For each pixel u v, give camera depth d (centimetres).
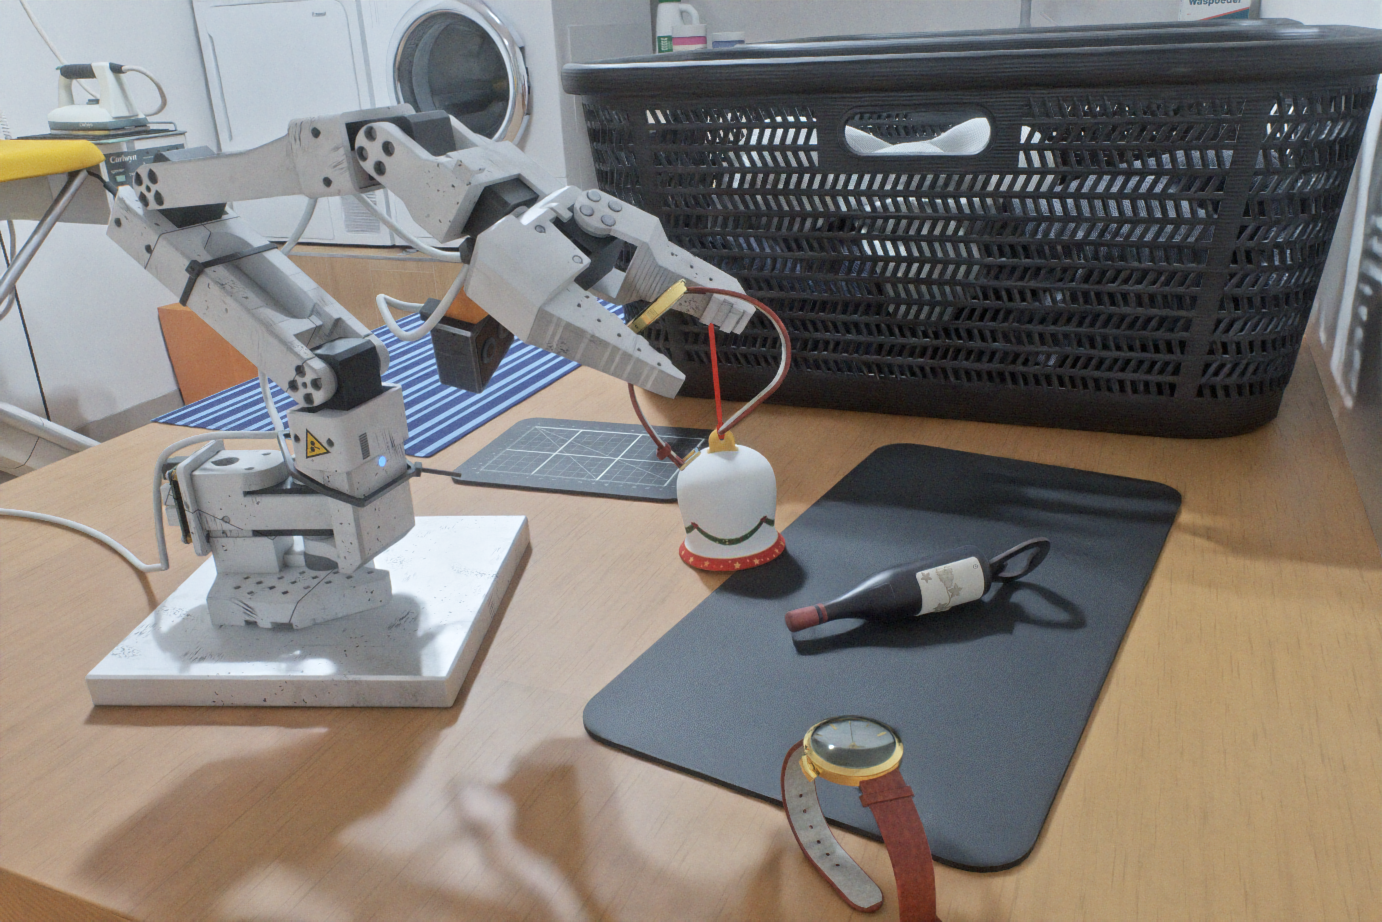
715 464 61.5
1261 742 46.1
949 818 42.2
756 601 58.7
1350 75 64.4
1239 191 69.0
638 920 38.5
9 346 287.6
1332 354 103.0
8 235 284.1
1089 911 38.0
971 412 82.5
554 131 286.4
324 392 51.2
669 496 72.2
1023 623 55.3
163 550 59.3
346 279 325.0
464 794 45.3
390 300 53.6
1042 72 69.0
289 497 55.7
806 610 54.4
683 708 49.8
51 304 297.3
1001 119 72.4
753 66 75.7
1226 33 97.1
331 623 55.5
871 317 82.0
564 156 288.2
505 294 44.0
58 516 74.5
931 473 73.8
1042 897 38.7
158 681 51.7
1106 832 41.5
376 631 54.6
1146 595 58.0
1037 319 77.5
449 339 50.2
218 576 57.7
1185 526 65.3
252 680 51.3
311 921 39.2
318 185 46.7
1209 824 41.7
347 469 52.5
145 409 328.0
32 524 73.5
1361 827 41.2
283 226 337.9
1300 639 53.3
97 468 82.8
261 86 321.5
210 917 39.6
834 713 48.9
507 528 65.2
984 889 39.1
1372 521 77.8
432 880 40.8
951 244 77.4
